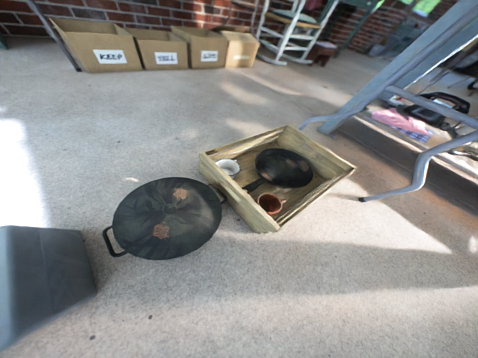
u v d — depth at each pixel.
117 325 0.319
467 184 0.876
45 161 0.520
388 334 0.387
